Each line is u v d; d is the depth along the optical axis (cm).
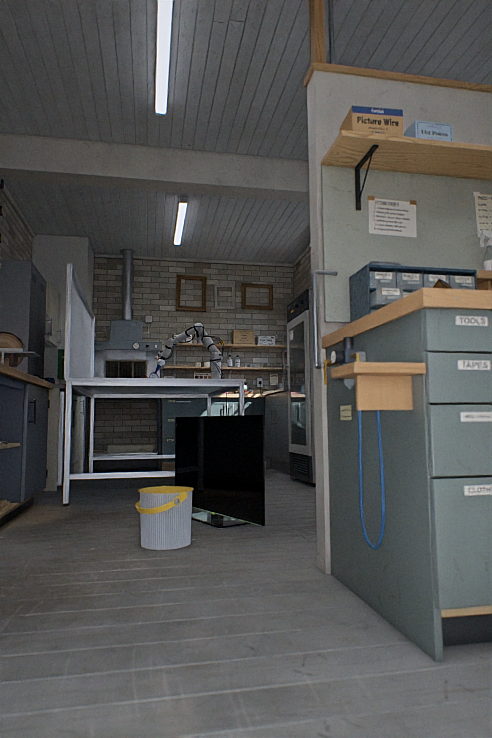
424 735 92.9
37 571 197.6
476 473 125.6
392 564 142.6
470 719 97.7
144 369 637.6
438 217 213.2
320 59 213.9
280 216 543.8
